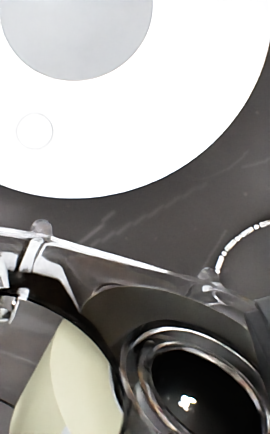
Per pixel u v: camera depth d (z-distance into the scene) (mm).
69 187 281
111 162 281
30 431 92
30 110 285
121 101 283
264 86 297
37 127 284
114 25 285
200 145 280
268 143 295
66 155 282
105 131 282
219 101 281
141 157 281
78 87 284
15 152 284
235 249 293
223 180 295
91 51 285
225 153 296
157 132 281
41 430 89
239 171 295
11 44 287
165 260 294
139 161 280
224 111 280
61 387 89
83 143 282
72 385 90
